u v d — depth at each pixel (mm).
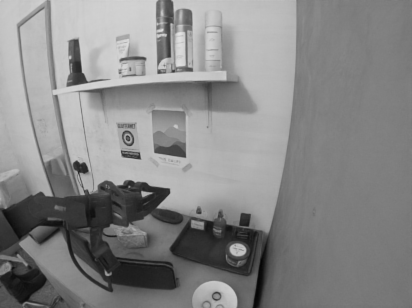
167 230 622
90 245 240
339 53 139
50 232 530
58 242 521
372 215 80
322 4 171
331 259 117
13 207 163
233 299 366
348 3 108
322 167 182
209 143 588
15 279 895
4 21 787
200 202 683
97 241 241
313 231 175
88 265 456
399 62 62
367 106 96
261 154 540
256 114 506
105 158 791
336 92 152
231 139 558
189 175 657
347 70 125
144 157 703
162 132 634
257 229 638
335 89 155
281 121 487
